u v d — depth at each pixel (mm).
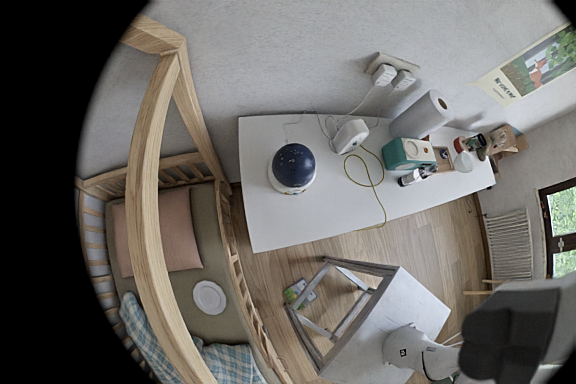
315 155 562
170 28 138
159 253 141
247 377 477
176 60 174
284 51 333
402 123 657
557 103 745
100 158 243
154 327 88
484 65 462
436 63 461
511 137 1051
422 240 1684
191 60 240
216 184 585
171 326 104
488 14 244
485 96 683
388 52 404
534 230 1518
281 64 369
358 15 279
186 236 585
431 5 252
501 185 1911
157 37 113
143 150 132
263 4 199
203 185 726
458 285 1784
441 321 614
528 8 164
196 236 655
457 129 1014
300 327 696
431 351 367
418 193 710
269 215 462
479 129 1145
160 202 544
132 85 176
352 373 416
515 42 318
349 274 1164
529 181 1562
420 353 381
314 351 496
